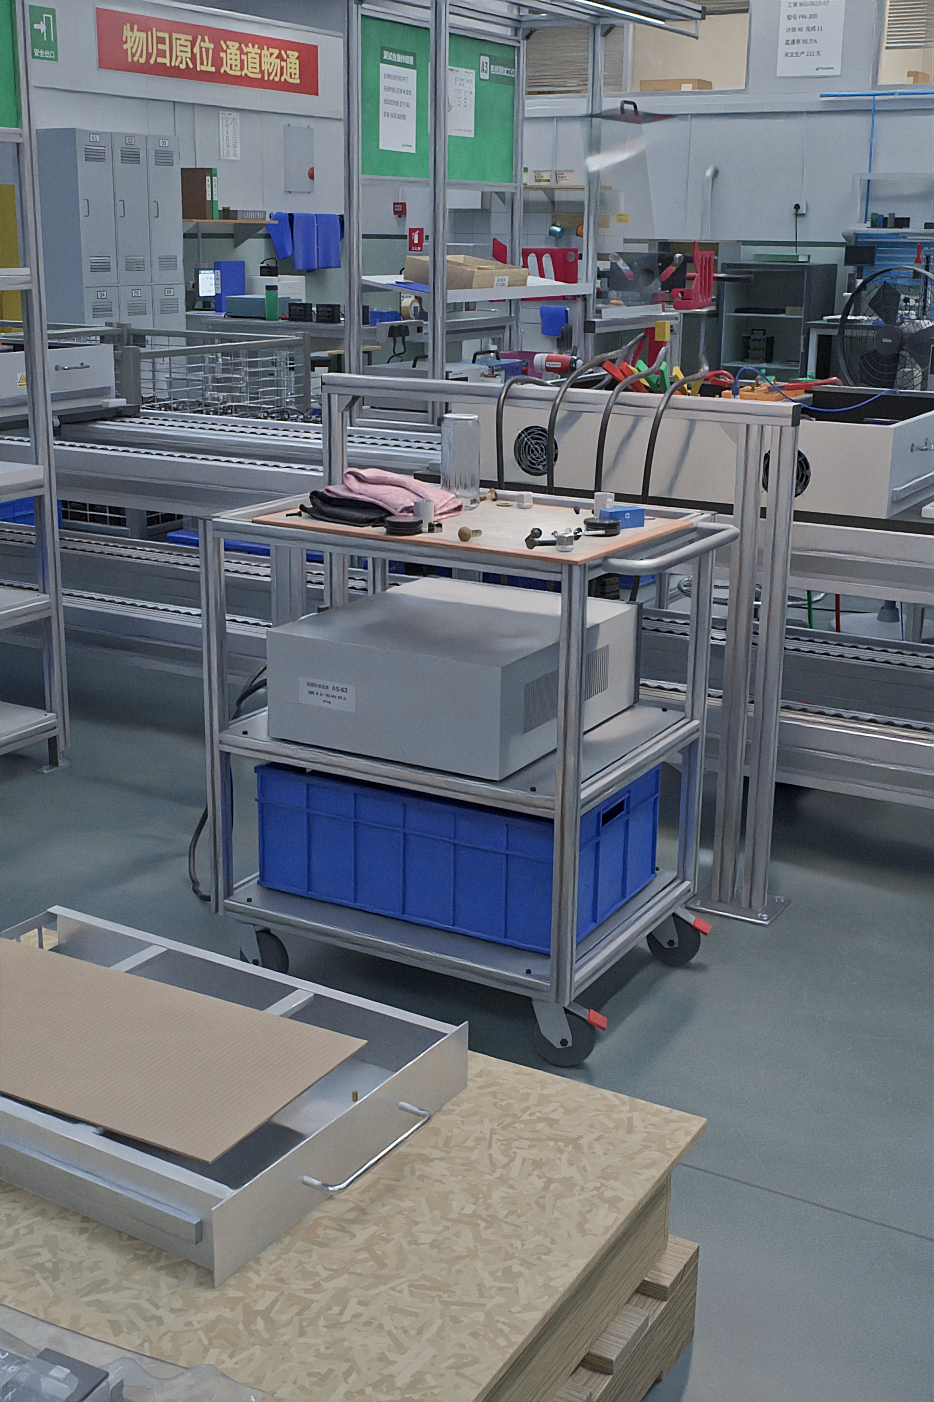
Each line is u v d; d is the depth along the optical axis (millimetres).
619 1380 1799
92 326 7750
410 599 2932
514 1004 2867
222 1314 1574
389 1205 1753
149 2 10113
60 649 4008
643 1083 2608
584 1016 2623
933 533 3219
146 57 10154
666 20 5389
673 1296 1921
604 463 3535
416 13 11750
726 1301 2081
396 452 4482
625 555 2529
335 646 2635
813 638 4226
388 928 2765
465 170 5496
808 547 3334
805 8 10404
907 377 5156
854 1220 2255
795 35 10473
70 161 9200
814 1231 2229
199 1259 1646
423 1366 1506
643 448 3482
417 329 5294
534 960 2652
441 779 2585
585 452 3551
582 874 2689
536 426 3617
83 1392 1365
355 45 4825
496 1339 1544
